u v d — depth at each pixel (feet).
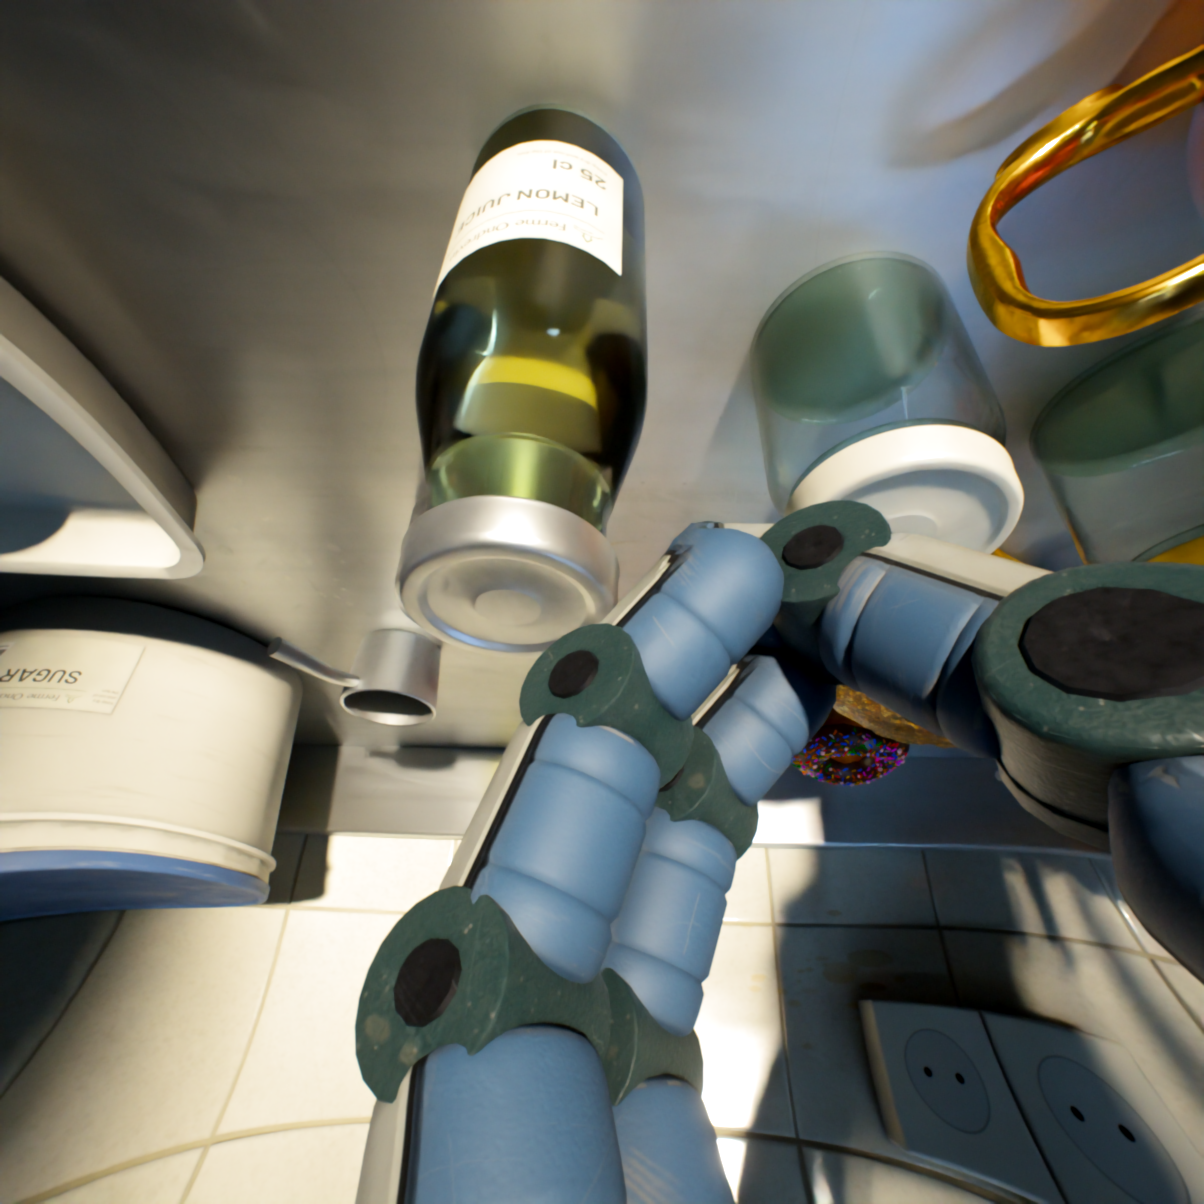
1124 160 0.670
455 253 0.509
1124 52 0.619
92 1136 1.740
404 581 0.389
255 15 0.594
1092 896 1.933
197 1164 1.691
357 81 0.609
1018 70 0.610
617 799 0.179
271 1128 1.705
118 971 1.896
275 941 1.912
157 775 1.263
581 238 0.488
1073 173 0.669
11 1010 1.883
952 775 2.058
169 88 0.639
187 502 1.040
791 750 0.248
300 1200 1.637
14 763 1.180
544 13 0.568
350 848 2.055
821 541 0.223
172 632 1.404
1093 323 0.490
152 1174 1.693
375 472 1.043
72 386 0.825
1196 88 0.565
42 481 1.073
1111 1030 1.782
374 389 0.901
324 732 2.075
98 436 0.820
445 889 0.170
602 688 0.192
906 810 2.003
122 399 0.909
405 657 1.440
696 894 0.213
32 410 0.947
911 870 1.975
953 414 0.903
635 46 0.578
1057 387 0.861
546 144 0.557
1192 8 0.613
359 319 0.807
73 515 1.103
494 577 0.388
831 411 0.908
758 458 0.989
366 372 0.876
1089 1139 1.595
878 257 0.719
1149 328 0.802
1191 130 0.587
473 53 0.587
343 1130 1.681
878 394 0.879
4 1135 1.770
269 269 0.754
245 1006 1.827
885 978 1.821
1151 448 0.955
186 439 0.991
